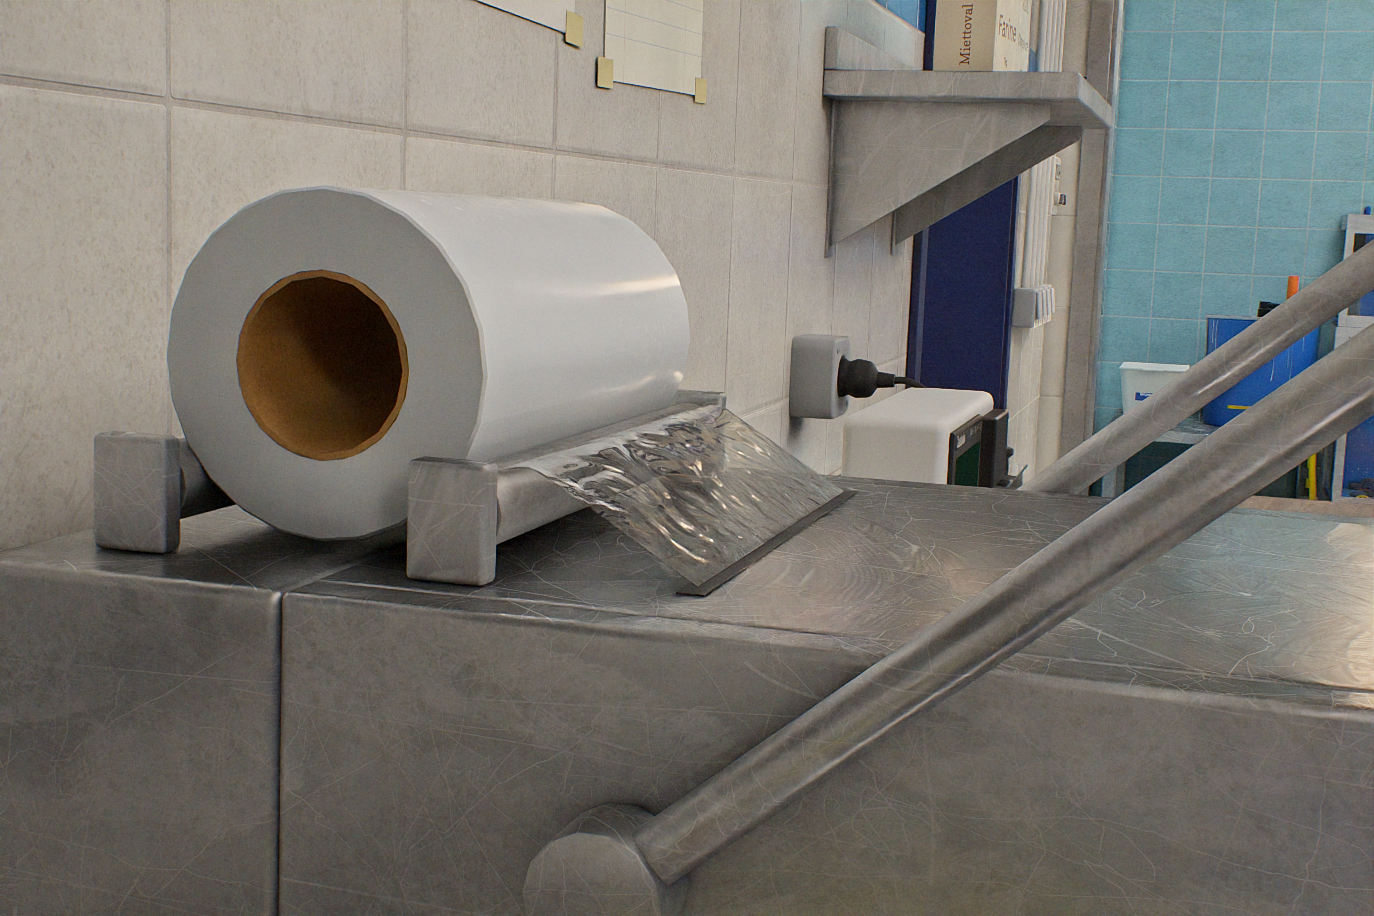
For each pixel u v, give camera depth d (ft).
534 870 1.415
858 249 6.310
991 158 6.796
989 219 10.445
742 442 4.966
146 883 1.627
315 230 1.683
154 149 2.173
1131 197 18.755
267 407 1.743
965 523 2.046
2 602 1.638
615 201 3.796
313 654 1.549
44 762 1.644
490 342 1.662
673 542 1.855
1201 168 18.518
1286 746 1.317
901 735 1.402
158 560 1.665
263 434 1.724
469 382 1.654
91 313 2.077
